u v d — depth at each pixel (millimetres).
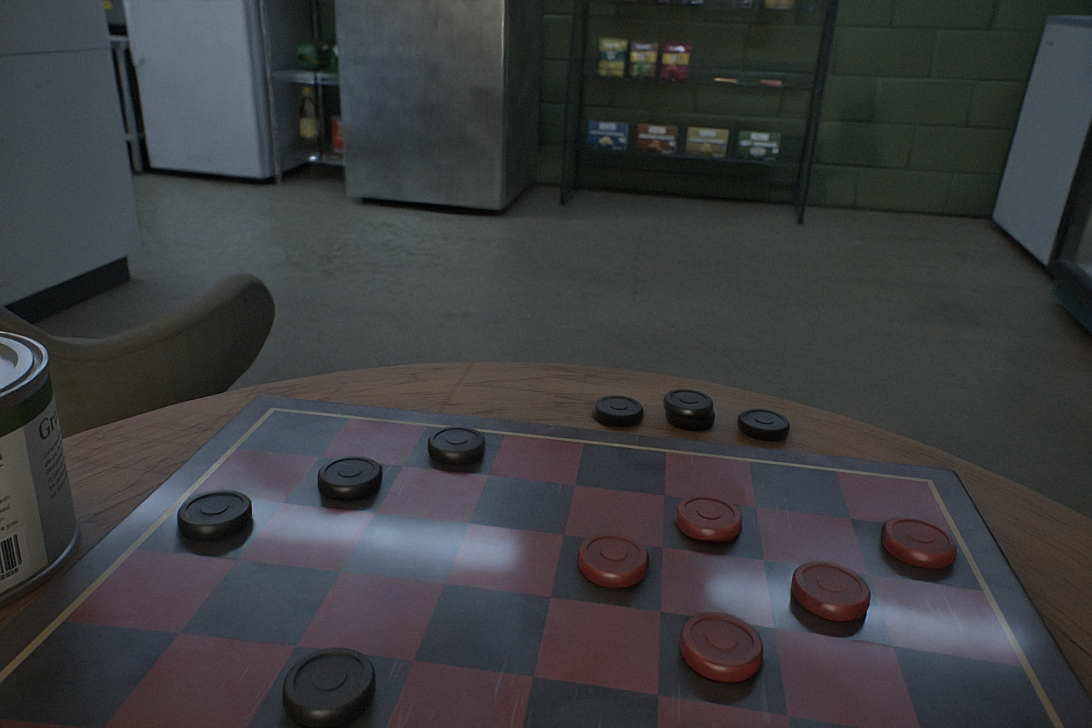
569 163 4542
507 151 3884
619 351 2548
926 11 3999
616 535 398
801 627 360
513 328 2680
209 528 394
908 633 361
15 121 2383
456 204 3919
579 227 3833
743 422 546
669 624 357
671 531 418
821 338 2718
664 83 4311
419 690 320
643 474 465
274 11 4183
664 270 3302
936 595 385
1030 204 3646
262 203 3944
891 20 4039
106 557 385
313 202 4011
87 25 2600
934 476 479
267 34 4044
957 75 4067
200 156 4225
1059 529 468
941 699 330
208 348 1021
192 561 383
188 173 4408
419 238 3553
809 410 583
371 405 561
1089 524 475
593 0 4238
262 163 4207
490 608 361
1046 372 2548
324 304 2798
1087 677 370
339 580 374
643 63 4202
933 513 445
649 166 4469
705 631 344
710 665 328
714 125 4337
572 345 2575
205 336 1007
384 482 446
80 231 2648
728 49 4202
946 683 338
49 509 391
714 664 328
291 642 340
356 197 4143
